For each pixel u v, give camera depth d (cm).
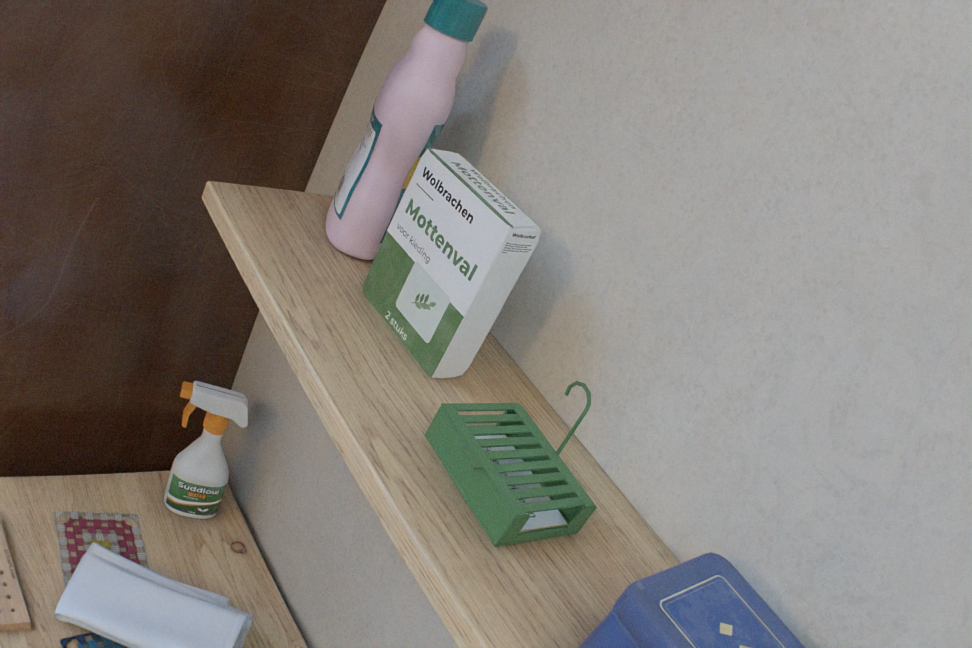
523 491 55.9
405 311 70.0
